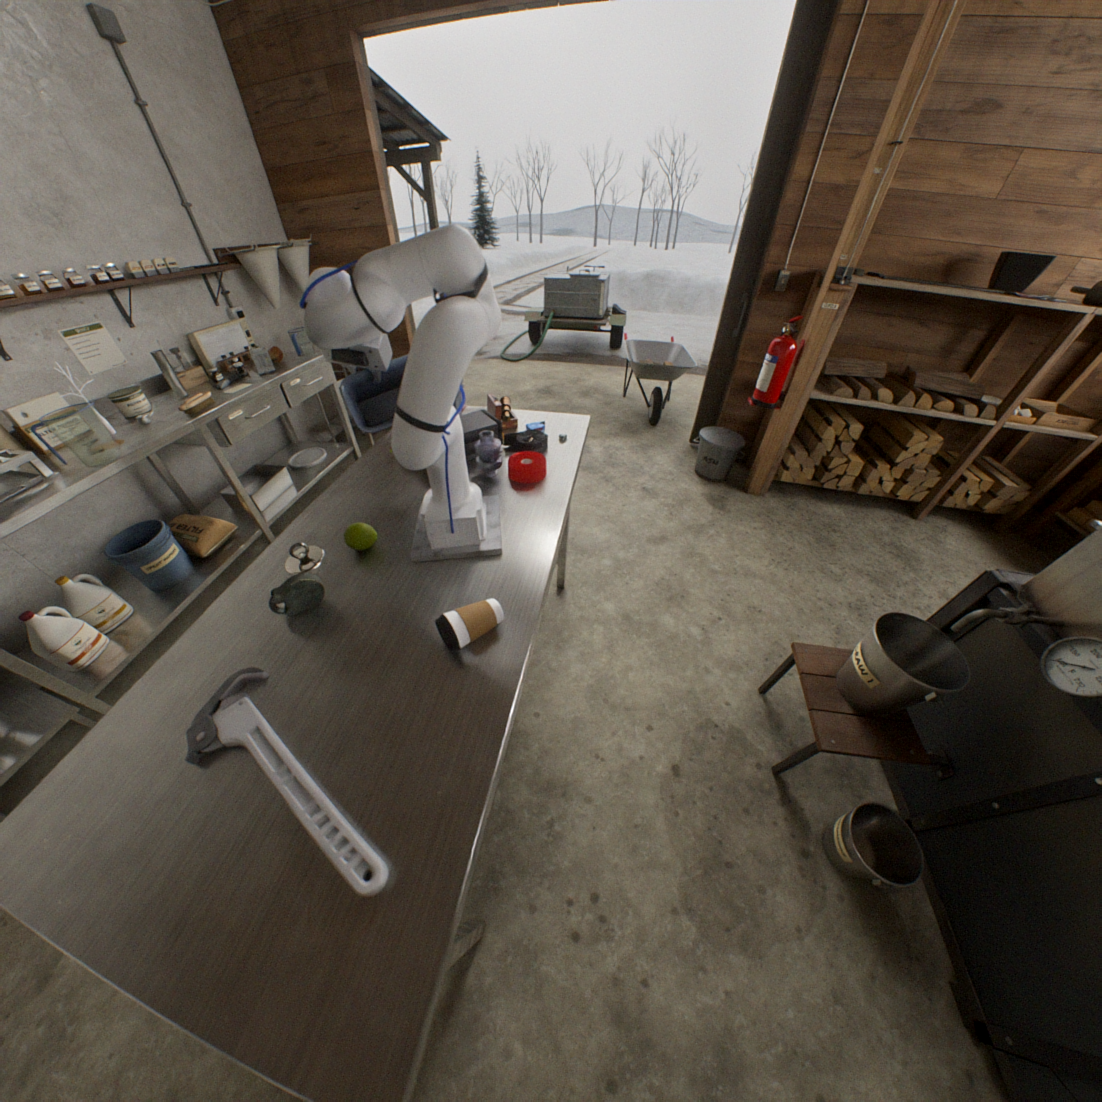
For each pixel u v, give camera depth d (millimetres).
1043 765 672
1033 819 667
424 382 465
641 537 2090
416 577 733
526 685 1457
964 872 779
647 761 1226
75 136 1189
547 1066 694
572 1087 669
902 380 1880
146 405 1455
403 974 316
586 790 1163
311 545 780
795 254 1771
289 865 382
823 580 1822
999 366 1826
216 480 2119
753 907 900
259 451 2401
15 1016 695
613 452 2800
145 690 539
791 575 1855
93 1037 685
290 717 518
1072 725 635
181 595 1511
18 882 345
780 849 999
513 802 1139
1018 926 642
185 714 513
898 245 1618
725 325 2240
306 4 1442
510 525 846
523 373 4223
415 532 806
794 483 2511
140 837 390
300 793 428
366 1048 276
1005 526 2055
